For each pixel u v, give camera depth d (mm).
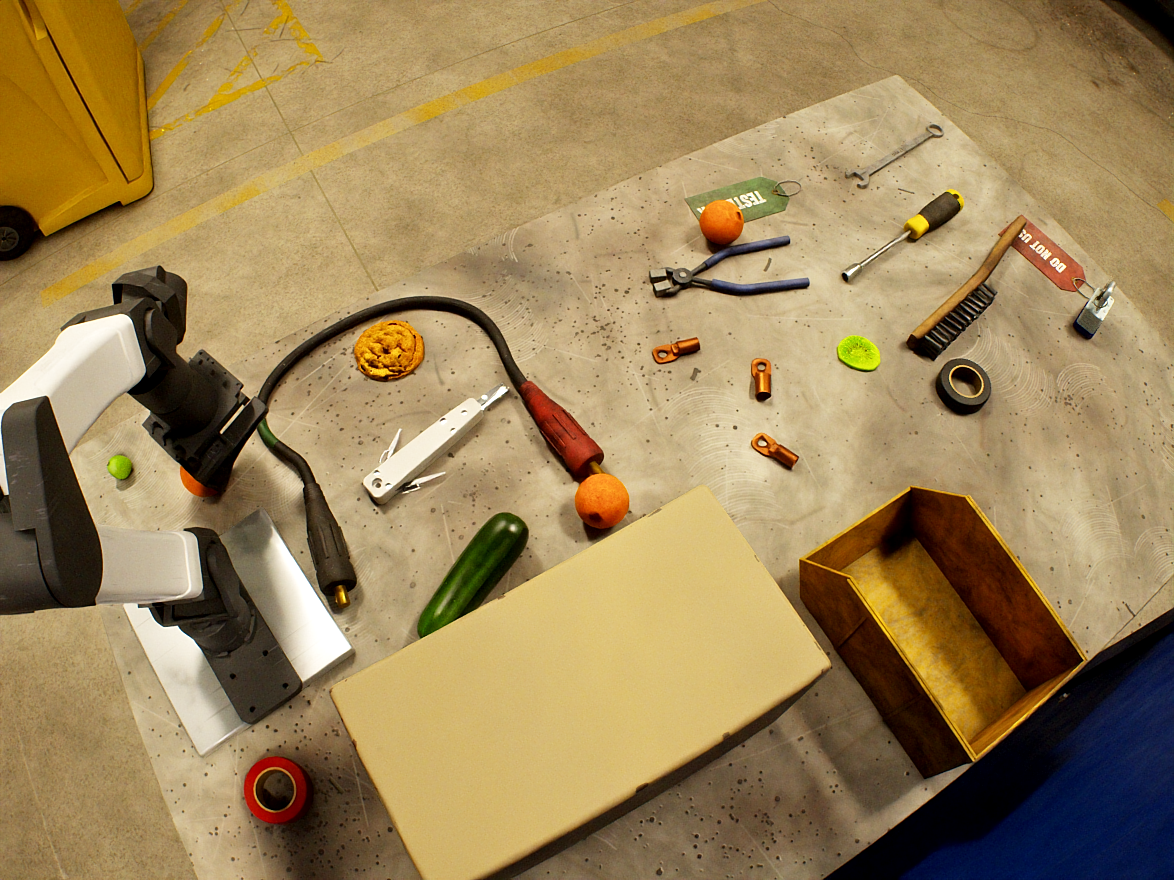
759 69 2531
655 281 1009
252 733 771
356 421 935
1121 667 917
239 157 2410
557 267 1030
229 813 733
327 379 963
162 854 1484
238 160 2404
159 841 1497
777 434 913
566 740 562
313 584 845
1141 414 912
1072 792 595
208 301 2143
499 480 896
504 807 541
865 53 2583
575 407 936
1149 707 637
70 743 1590
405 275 2156
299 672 787
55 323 2138
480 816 538
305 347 971
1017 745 996
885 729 758
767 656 586
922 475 884
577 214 1071
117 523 881
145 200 2348
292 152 2405
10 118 1917
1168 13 2800
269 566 840
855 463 894
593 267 1029
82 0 1959
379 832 727
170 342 677
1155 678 715
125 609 818
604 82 2505
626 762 554
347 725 570
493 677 585
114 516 885
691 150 2350
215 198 2329
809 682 578
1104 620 794
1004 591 735
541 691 579
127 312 611
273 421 938
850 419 920
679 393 941
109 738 1599
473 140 2392
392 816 539
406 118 2453
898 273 1017
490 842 530
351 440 924
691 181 1095
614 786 546
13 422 430
